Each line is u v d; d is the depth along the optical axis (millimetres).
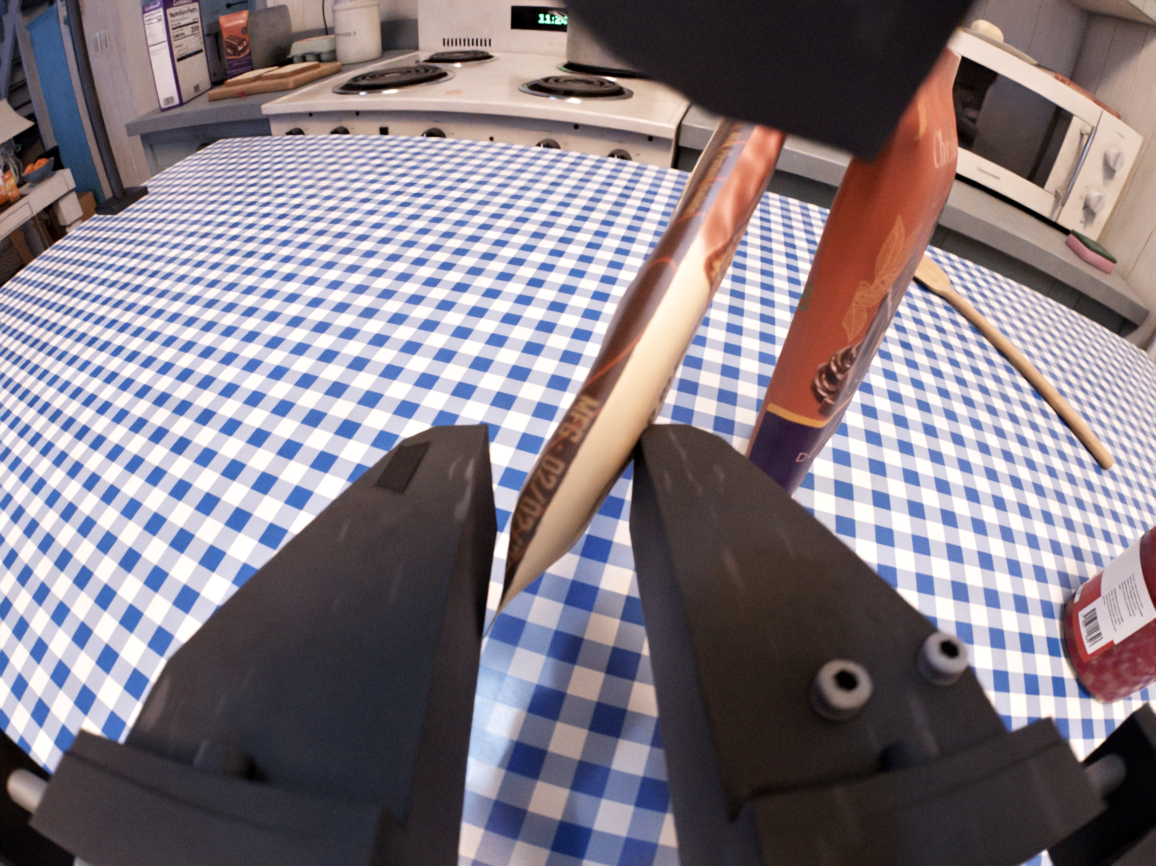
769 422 166
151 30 696
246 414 249
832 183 648
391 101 698
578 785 151
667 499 76
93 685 141
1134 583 141
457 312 317
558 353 296
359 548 66
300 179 475
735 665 51
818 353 138
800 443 161
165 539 194
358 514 72
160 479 215
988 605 199
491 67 920
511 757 156
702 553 66
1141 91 464
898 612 55
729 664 51
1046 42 666
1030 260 595
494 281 343
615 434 86
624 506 229
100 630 158
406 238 381
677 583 61
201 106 818
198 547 194
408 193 443
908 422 281
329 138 578
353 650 51
